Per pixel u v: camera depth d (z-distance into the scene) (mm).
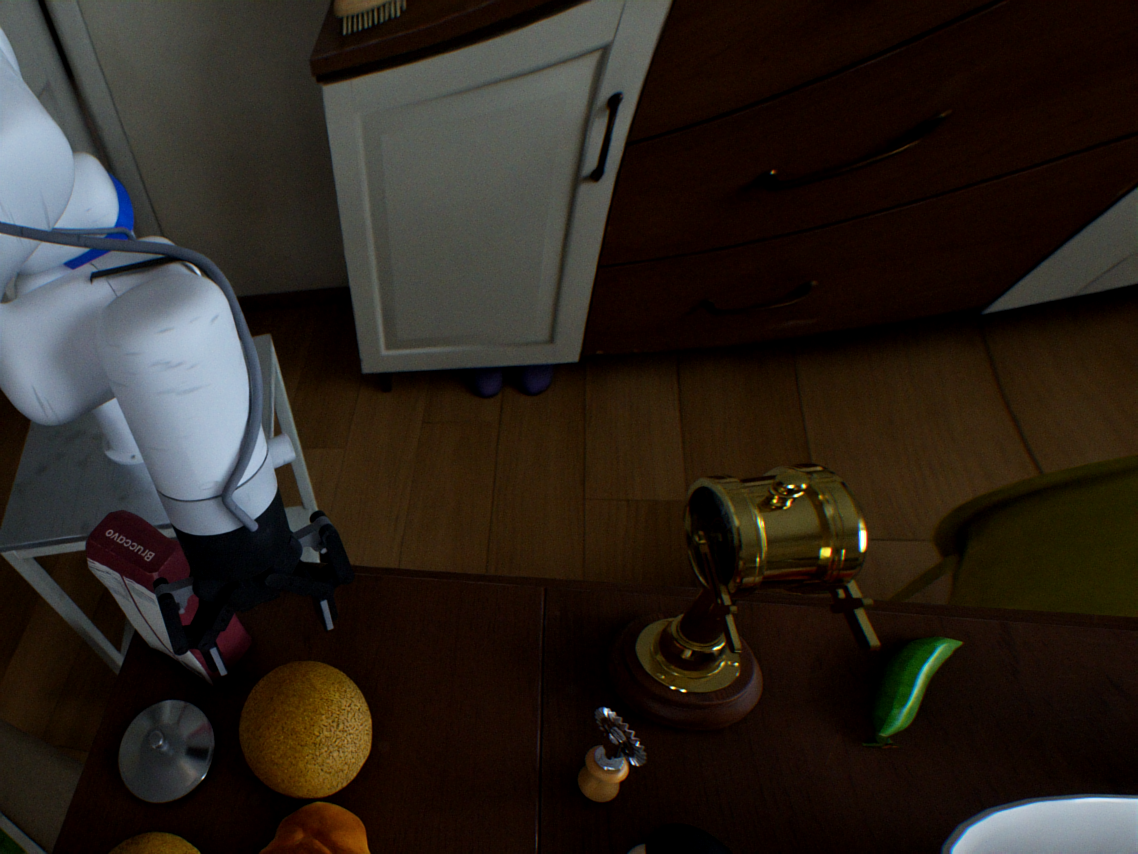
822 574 405
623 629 604
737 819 530
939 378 1520
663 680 557
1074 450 1394
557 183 1341
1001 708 544
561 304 1534
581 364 1799
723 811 534
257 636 732
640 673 567
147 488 1038
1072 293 1413
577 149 1295
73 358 386
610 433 1654
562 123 1263
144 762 668
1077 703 542
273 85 1760
